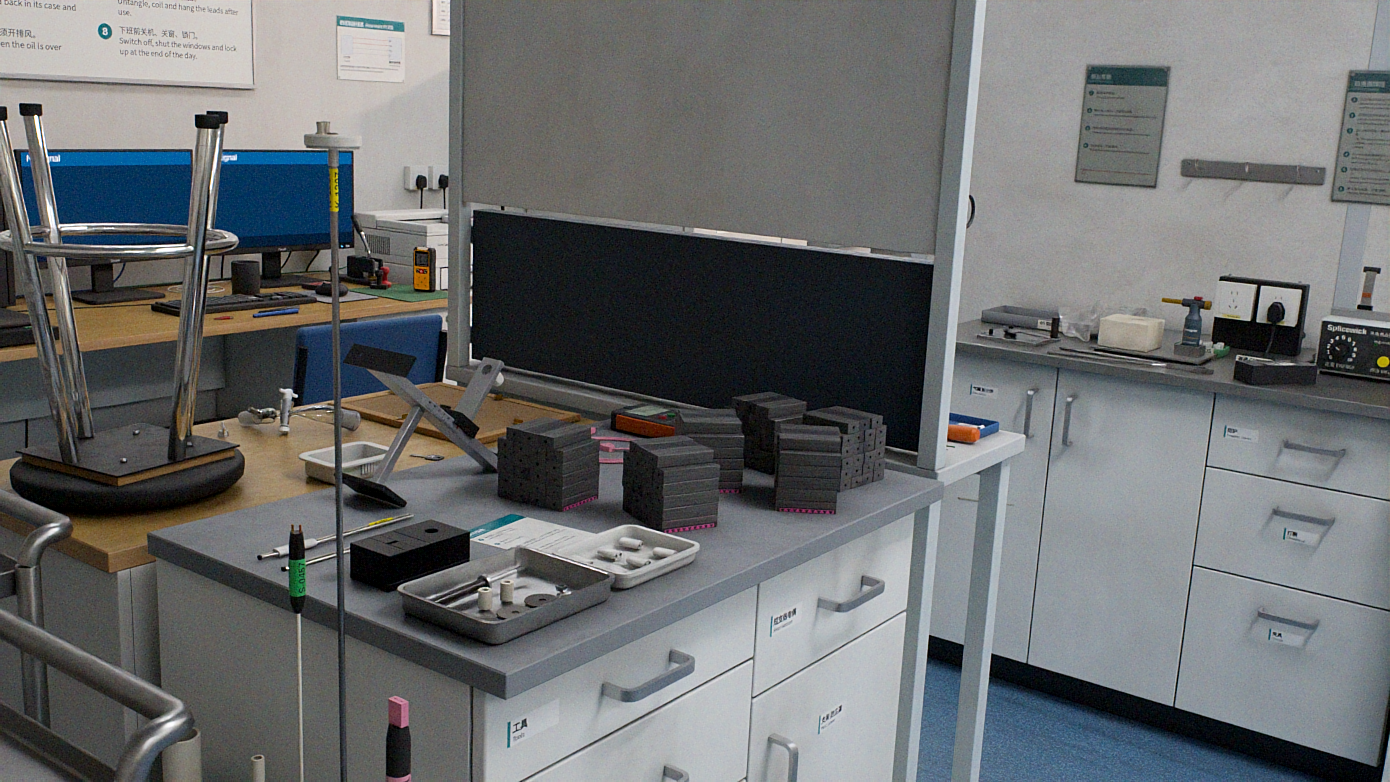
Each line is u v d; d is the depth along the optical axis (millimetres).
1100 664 3087
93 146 3877
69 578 1561
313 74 4446
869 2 1835
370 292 4114
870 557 1753
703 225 2057
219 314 3615
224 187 4021
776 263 2017
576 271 2260
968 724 2195
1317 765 2896
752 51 1959
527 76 2229
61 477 1621
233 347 4237
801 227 1952
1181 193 3424
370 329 3198
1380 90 3117
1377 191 3151
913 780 2015
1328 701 2796
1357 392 2752
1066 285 3642
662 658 1400
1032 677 3271
